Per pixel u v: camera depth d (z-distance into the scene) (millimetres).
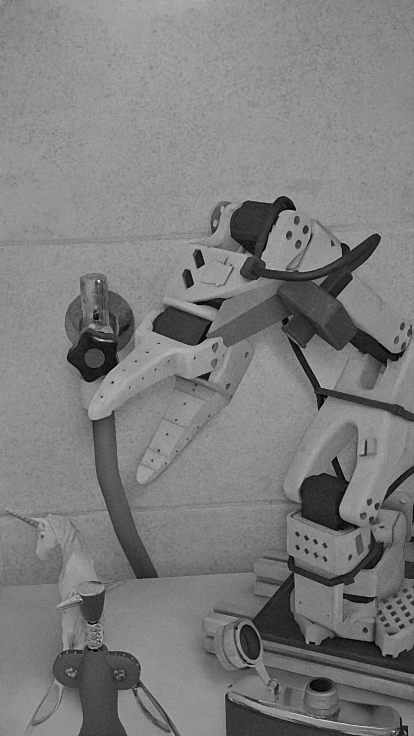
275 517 1021
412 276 955
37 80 890
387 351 744
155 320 626
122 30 881
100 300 893
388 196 933
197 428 653
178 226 932
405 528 842
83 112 900
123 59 888
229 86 898
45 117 899
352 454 1005
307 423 993
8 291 943
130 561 997
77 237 932
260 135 912
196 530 1021
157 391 977
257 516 1020
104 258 938
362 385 767
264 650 841
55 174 914
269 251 638
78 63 888
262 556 949
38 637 895
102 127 904
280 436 996
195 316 620
